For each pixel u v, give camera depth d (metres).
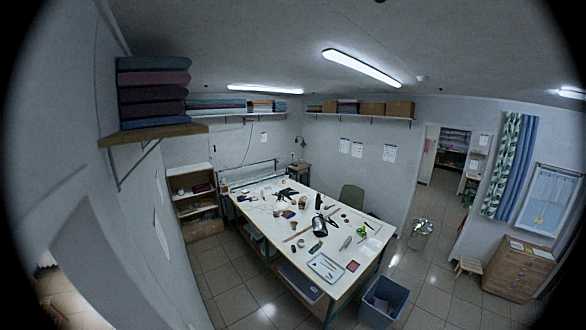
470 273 1.508
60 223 0.104
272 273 2.049
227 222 3.120
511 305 0.842
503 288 1.008
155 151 1.530
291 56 0.914
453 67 0.751
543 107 0.844
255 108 2.923
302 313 1.495
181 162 2.491
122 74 0.425
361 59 0.907
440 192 4.065
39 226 0.069
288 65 1.115
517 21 0.202
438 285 1.557
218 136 2.829
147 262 0.420
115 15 0.278
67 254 0.155
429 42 0.533
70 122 0.168
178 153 2.436
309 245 1.588
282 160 3.894
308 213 2.144
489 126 1.409
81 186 0.173
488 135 3.026
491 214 1.365
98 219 0.205
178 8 0.351
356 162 3.065
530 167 1.047
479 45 0.419
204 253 2.292
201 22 0.458
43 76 0.092
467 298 1.230
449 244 2.211
